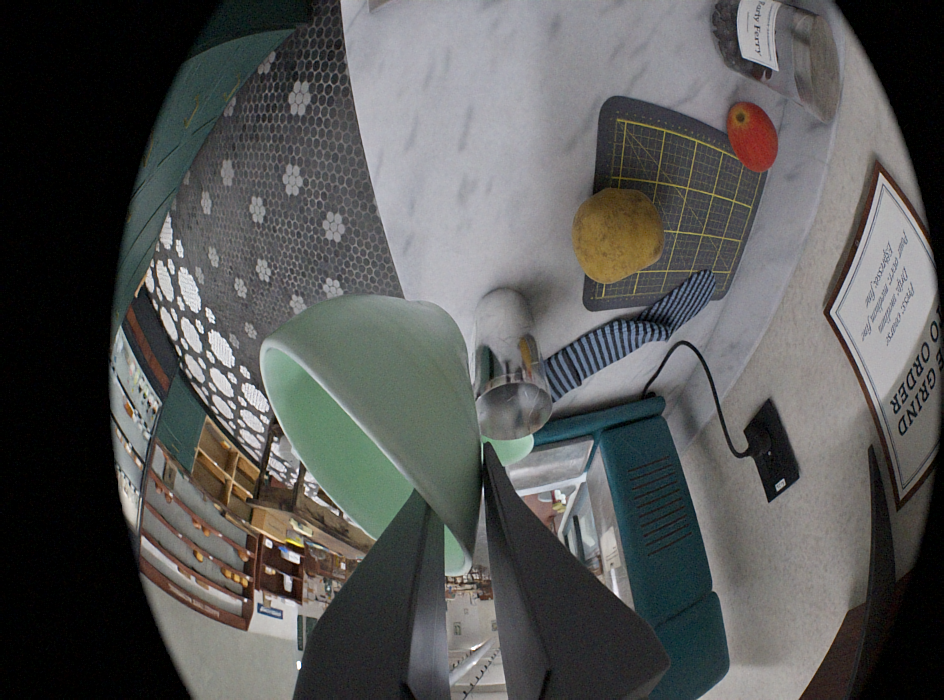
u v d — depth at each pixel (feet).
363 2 0.265
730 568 1.203
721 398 1.335
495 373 0.764
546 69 0.518
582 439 1.578
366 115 0.491
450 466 0.220
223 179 1.465
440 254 0.849
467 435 0.264
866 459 0.292
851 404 0.410
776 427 0.892
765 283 0.879
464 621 41.964
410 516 0.181
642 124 0.624
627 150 0.684
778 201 0.676
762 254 0.864
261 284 3.010
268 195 2.188
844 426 0.449
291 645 6.016
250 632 3.721
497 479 0.242
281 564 7.593
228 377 3.929
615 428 1.576
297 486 3.919
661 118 0.605
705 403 1.501
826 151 0.303
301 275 3.282
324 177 2.495
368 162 0.584
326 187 2.598
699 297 1.137
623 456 1.457
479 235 0.833
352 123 2.202
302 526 3.963
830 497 0.491
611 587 1.416
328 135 2.155
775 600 0.725
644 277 1.037
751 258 0.948
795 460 0.763
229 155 1.329
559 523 9.515
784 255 0.718
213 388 3.899
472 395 0.332
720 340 1.303
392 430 0.177
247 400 4.697
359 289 3.836
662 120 0.609
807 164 0.435
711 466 1.519
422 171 0.654
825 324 0.556
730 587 1.166
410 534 0.165
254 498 3.546
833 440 0.514
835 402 0.511
